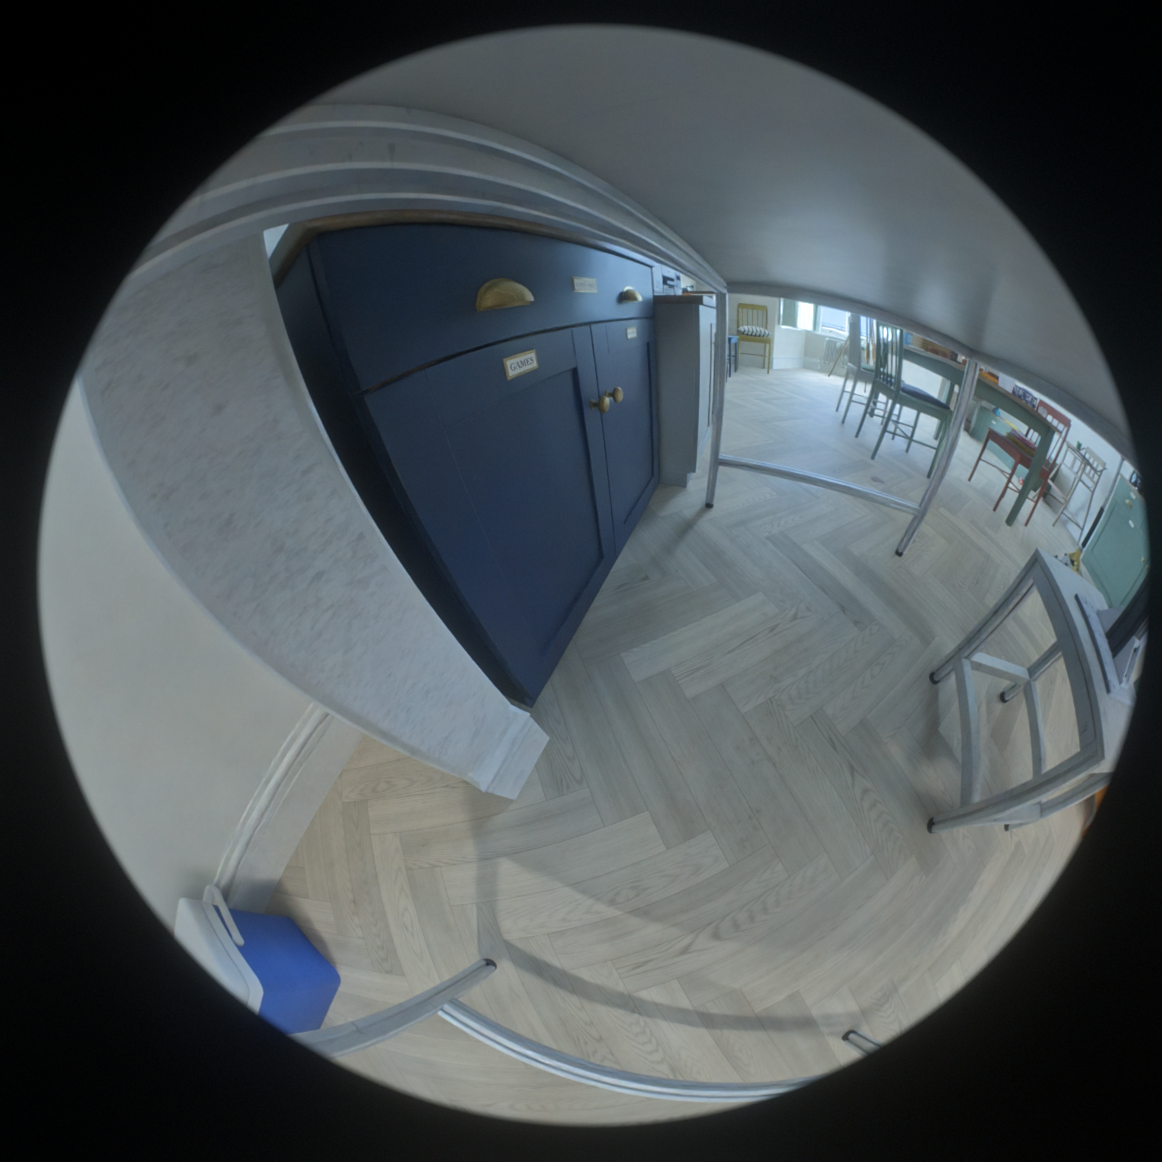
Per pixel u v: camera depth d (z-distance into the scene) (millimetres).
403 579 269
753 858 392
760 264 309
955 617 616
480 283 244
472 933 322
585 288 408
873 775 430
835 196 58
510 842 470
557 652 663
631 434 793
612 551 837
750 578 873
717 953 264
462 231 188
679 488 1254
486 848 460
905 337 1089
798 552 921
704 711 627
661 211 146
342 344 159
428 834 474
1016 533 780
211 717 276
